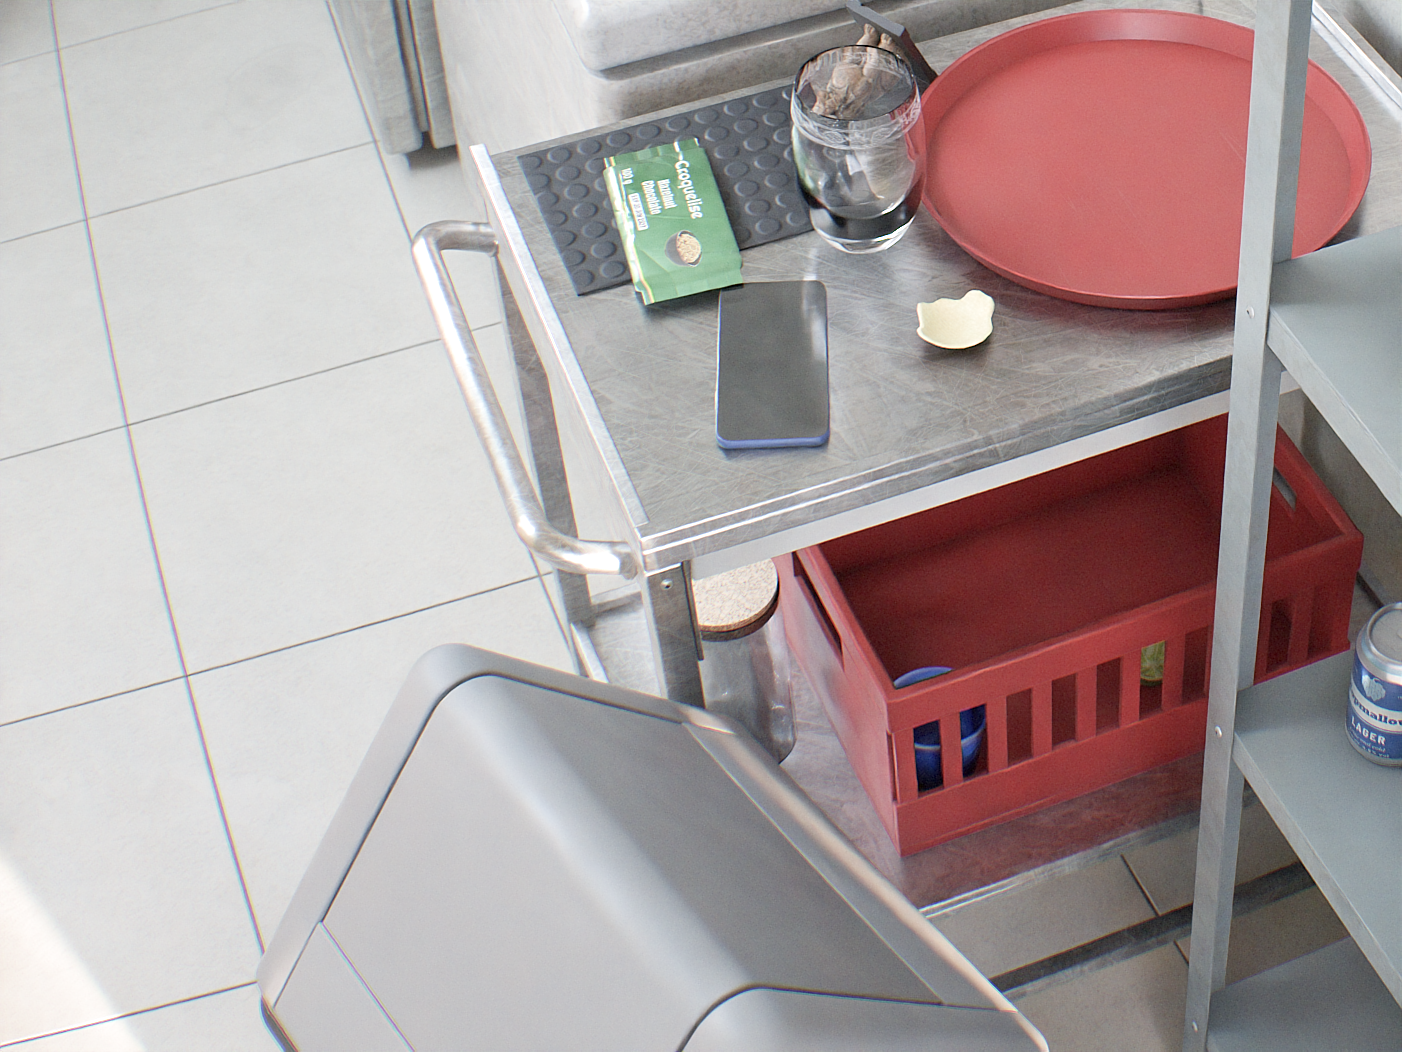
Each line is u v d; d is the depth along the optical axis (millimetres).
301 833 2175
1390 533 2239
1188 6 1934
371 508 2528
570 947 1198
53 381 2644
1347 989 1957
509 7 2167
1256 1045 1909
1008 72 1850
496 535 2510
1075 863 1870
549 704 1331
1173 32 1888
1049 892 2190
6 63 3131
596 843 1219
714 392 1570
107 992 1994
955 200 1728
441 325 1625
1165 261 1685
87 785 2188
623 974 1174
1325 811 1621
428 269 1665
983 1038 1294
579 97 1920
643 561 1461
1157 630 1842
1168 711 1911
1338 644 1968
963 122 1800
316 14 3246
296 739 2267
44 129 3018
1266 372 1519
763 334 1603
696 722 1473
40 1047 1932
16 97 3070
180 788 2201
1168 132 1799
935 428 1553
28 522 2464
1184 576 2105
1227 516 1574
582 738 1318
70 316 2735
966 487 1642
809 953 1246
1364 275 1458
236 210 2909
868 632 2038
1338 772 1648
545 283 1645
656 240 1662
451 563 2474
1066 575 2100
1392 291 1448
